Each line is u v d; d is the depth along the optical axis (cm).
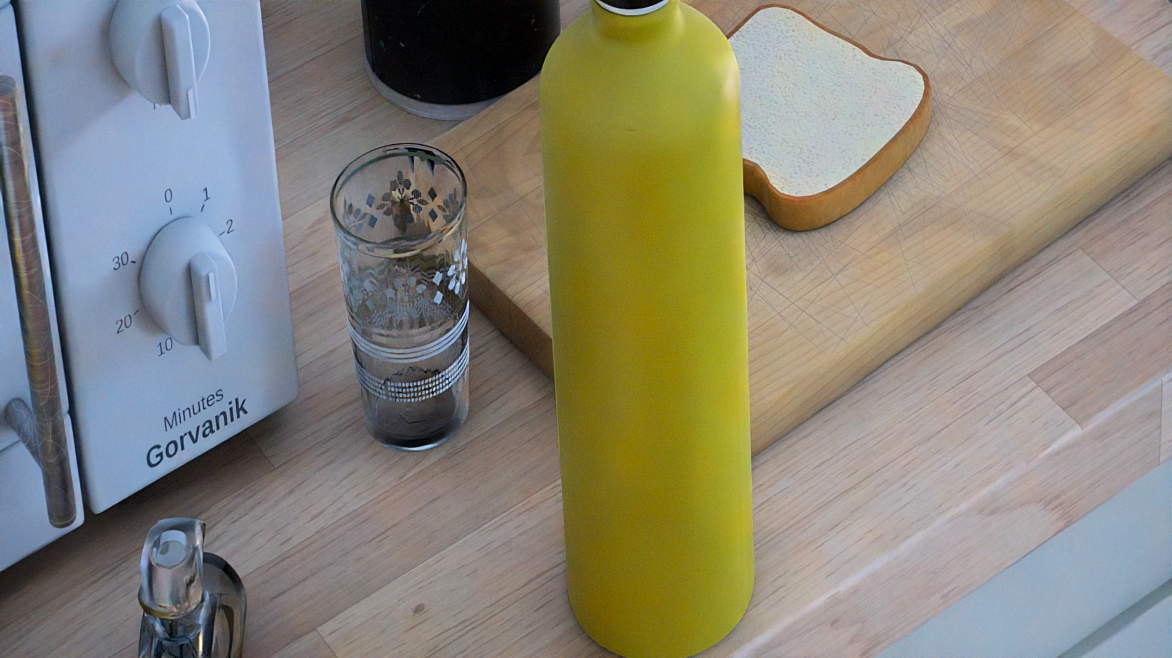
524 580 148.5
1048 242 161.1
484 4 167.9
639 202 133.9
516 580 148.5
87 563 150.9
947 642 160.7
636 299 136.0
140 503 153.2
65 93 141.2
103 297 146.2
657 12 133.0
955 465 151.7
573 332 138.4
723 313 138.1
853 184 159.9
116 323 147.0
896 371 156.1
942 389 155.1
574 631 146.3
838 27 170.2
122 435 149.5
